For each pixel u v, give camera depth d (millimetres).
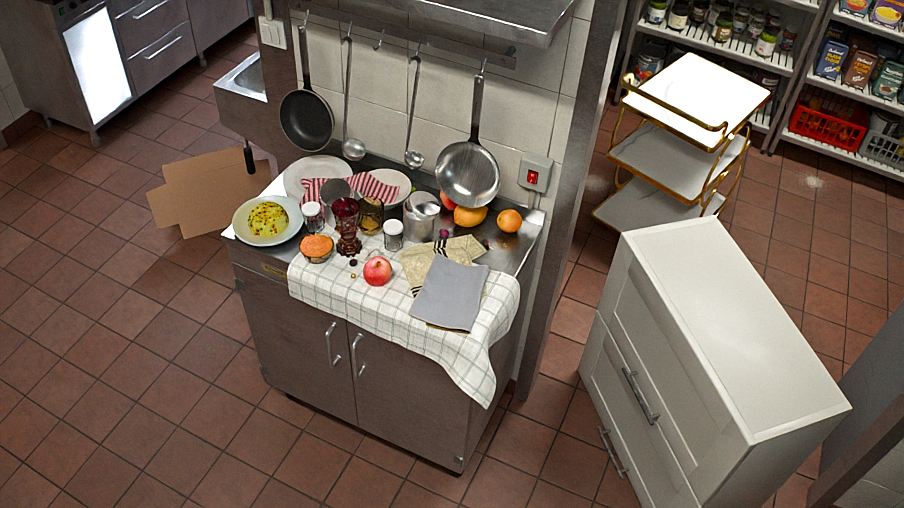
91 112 3237
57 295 2765
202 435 2374
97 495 2181
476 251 1825
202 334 2679
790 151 3734
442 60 1699
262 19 1849
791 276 3059
